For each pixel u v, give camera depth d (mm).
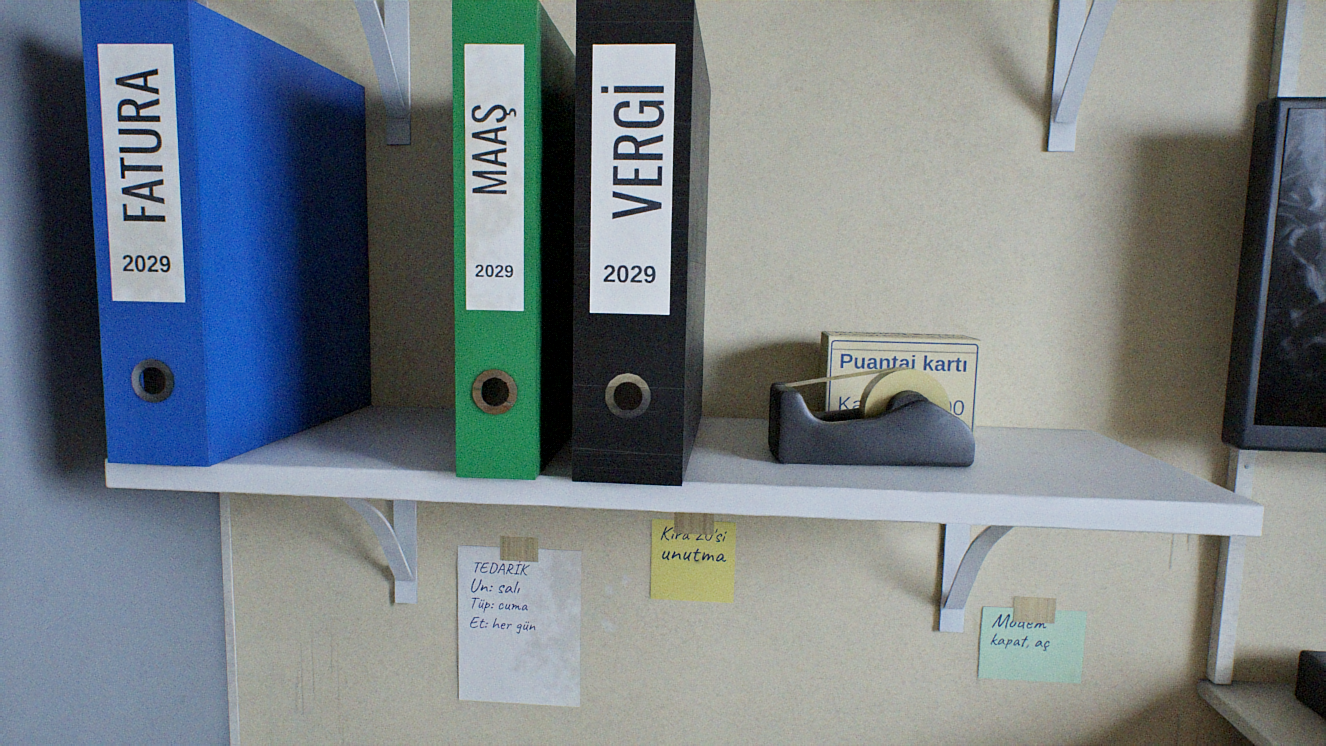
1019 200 809
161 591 818
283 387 703
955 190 812
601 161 556
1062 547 846
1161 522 567
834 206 823
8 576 641
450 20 831
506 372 578
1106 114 793
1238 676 847
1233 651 827
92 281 716
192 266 587
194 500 865
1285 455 817
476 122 559
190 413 600
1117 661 855
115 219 587
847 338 747
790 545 868
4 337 631
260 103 656
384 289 869
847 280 831
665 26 542
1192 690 852
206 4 846
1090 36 734
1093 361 821
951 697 873
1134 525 569
